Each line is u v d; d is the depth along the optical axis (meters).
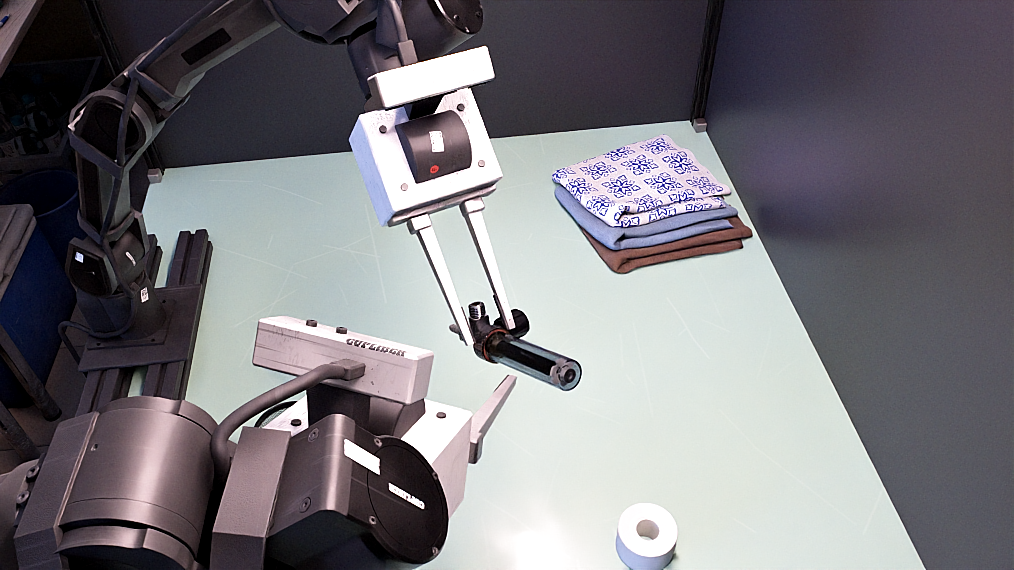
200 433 0.362
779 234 1.191
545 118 1.450
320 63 1.324
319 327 0.433
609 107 1.450
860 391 0.998
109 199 0.914
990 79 0.710
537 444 1.019
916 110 0.823
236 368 1.116
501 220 1.313
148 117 0.791
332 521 0.333
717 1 1.313
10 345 1.965
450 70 0.608
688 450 1.008
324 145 1.435
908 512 0.917
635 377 1.088
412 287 1.214
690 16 1.343
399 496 0.362
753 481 0.976
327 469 0.339
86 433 0.345
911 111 0.832
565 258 1.248
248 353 1.134
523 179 1.384
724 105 1.359
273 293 1.213
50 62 2.947
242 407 0.354
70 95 3.024
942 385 0.827
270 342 0.425
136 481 0.329
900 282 0.885
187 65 0.738
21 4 2.157
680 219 1.258
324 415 0.427
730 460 0.996
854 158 0.955
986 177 0.728
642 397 1.065
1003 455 0.745
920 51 0.806
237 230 1.313
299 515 0.333
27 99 2.653
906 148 0.847
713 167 1.393
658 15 1.335
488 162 0.680
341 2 0.640
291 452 0.362
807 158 1.075
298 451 0.358
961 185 0.764
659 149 1.392
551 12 1.309
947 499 0.839
